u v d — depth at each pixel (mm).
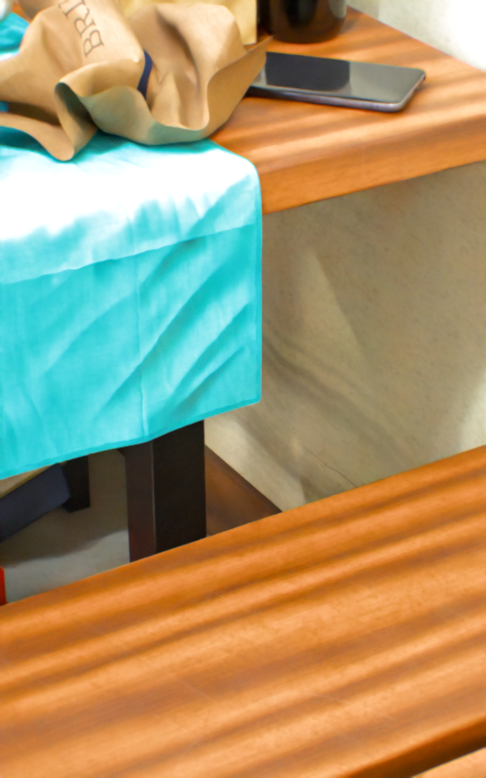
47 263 1426
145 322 1488
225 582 1544
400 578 1547
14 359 1448
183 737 1381
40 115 1574
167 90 1552
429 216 1863
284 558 1572
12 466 1489
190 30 1576
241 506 2331
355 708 1407
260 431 2275
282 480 2259
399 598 1524
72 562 2384
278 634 1484
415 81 1617
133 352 1493
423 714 1401
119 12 1532
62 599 1525
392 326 1969
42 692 1426
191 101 1589
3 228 1404
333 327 2070
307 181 1523
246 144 1538
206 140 1543
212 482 2382
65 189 1461
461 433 1911
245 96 1627
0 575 2260
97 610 1512
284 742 1375
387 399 2014
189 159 1509
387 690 1425
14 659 1460
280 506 2280
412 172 1573
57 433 1496
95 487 2531
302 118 1584
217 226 1490
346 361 2065
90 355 1480
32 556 2396
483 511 1630
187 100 1584
